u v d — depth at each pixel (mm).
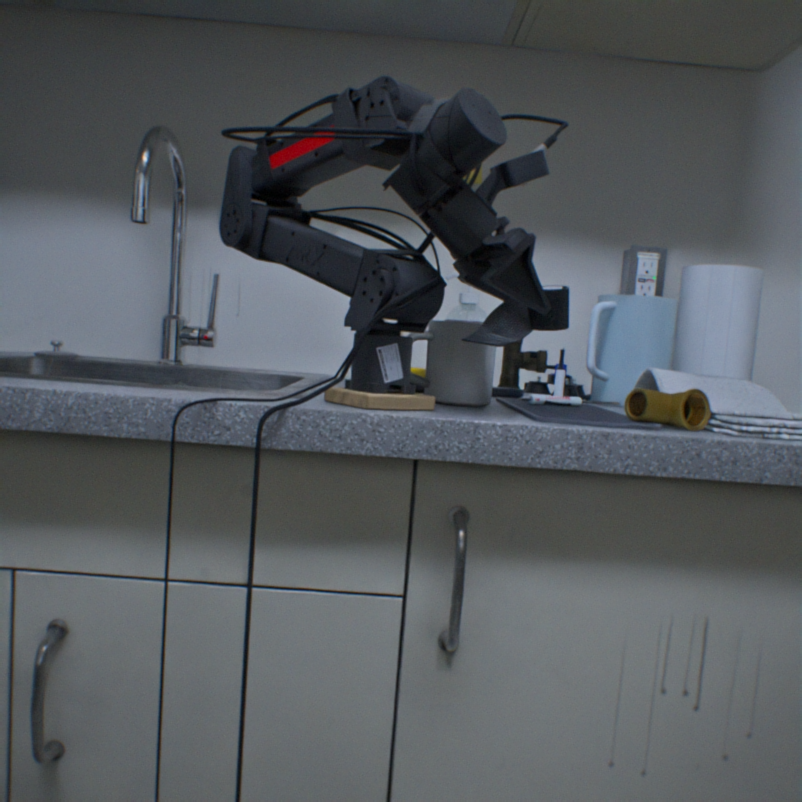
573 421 705
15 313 1259
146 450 702
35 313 1260
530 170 700
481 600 724
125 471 703
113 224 1250
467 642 727
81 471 702
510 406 852
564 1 1060
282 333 1274
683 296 1149
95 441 700
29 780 728
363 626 723
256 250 847
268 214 845
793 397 1308
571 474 715
